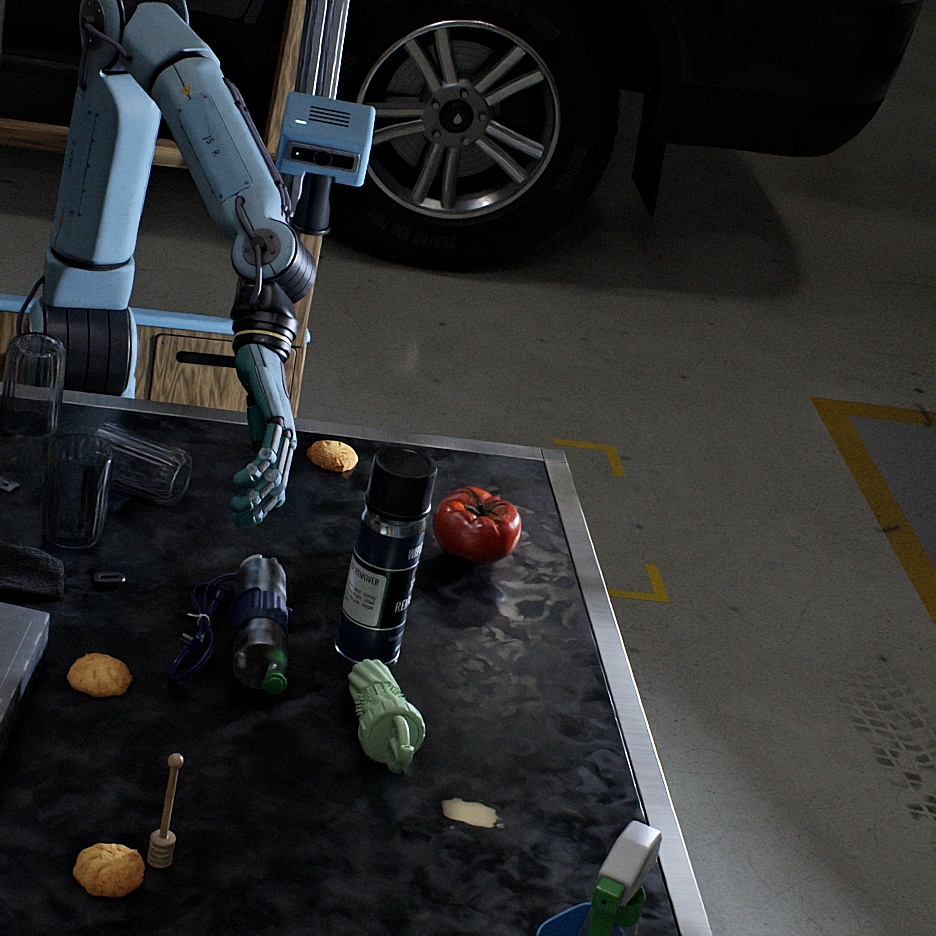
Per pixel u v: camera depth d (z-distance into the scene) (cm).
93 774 168.5
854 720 349.5
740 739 337.2
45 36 445.5
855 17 463.1
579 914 150.1
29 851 158.6
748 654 361.3
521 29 454.0
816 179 606.7
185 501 210.1
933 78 737.8
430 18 450.0
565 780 181.2
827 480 429.4
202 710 179.2
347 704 184.5
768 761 333.2
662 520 398.7
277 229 199.1
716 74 465.0
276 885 161.1
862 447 447.5
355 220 472.7
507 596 206.7
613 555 382.6
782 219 569.0
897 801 330.8
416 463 183.1
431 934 159.8
